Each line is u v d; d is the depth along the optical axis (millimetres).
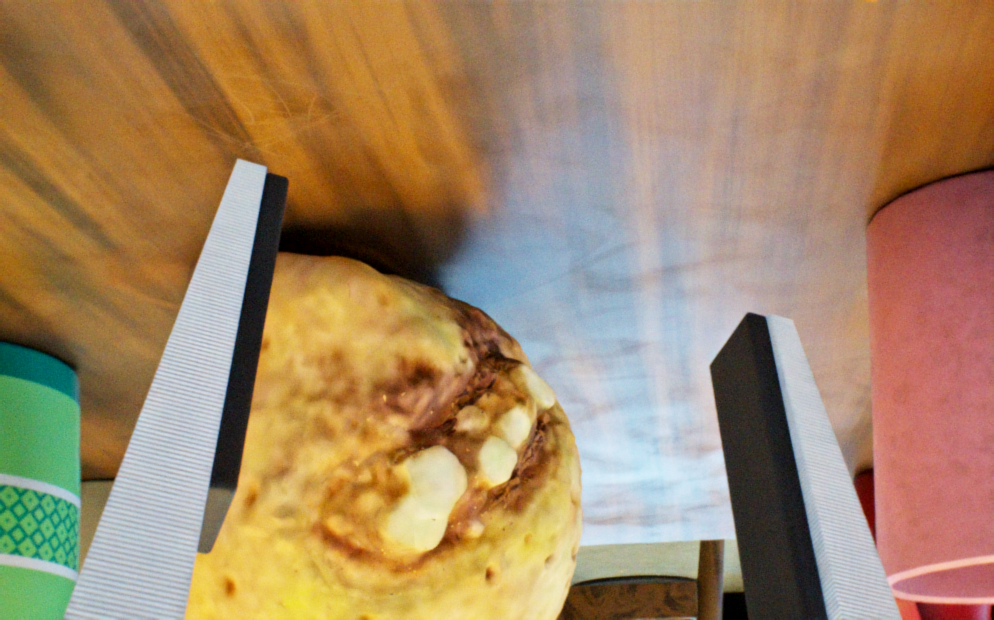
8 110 288
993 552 291
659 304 406
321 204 335
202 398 91
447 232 353
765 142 309
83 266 369
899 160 319
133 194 328
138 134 299
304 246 360
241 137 302
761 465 111
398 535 319
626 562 4052
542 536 343
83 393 477
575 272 381
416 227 349
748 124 301
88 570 78
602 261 373
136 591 78
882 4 257
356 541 320
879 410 331
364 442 323
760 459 111
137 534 81
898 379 323
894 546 313
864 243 365
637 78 281
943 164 321
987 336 308
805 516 106
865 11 259
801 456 110
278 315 333
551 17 259
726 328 427
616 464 589
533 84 282
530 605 348
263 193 109
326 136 302
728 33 265
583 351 445
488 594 334
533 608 350
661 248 366
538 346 440
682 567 4155
